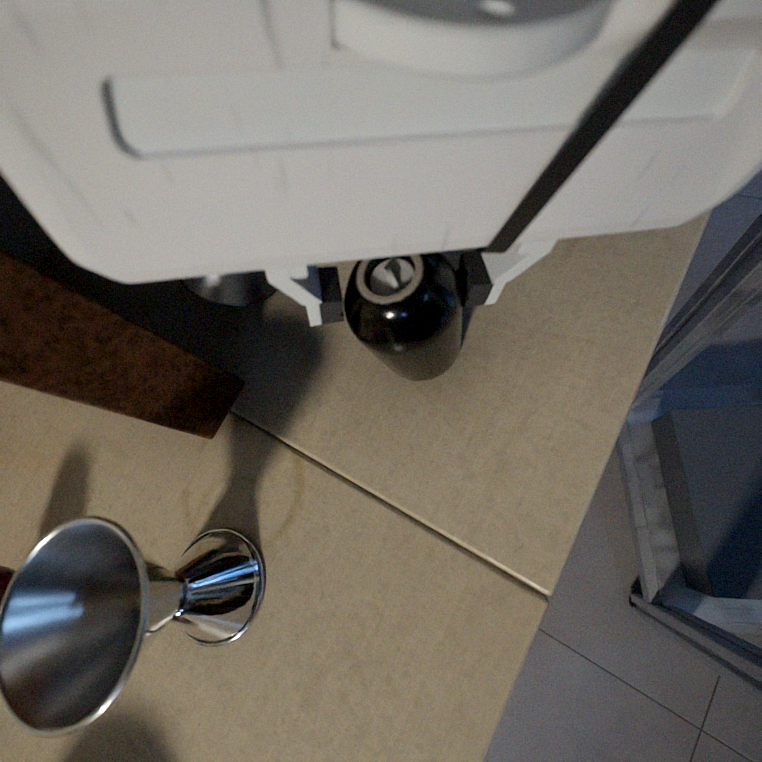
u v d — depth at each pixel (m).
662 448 0.756
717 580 0.620
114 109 0.077
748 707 0.744
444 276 0.151
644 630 0.822
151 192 0.091
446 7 0.065
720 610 0.684
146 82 0.074
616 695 0.803
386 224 0.112
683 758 0.748
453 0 0.066
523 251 0.145
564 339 0.195
